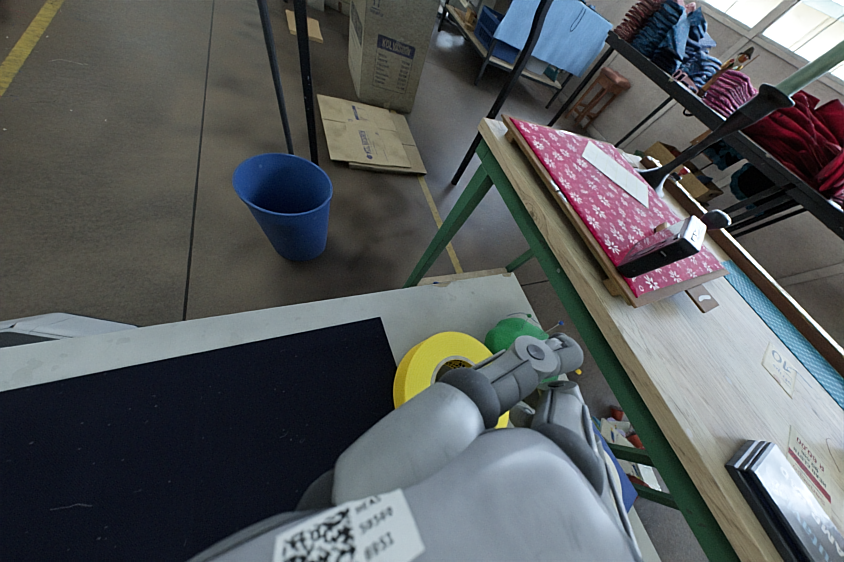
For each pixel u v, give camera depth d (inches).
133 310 28.10
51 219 29.43
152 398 4.91
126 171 35.33
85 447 4.32
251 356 5.84
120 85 41.90
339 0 88.47
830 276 77.25
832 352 15.06
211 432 4.98
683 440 7.84
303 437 5.47
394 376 6.82
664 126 107.41
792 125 39.37
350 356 6.65
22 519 3.78
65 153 33.54
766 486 6.99
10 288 25.37
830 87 73.04
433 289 8.80
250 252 36.16
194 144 41.57
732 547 7.44
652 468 43.48
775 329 14.61
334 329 6.84
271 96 54.64
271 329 6.31
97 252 29.50
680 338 10.36
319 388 6.04
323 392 6.03
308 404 5.80
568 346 3.56
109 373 4.86
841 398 13.25
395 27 54.09
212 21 60.13
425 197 57.10
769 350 12.95
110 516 4.08
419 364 6.00
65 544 3.81
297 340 6.37
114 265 29.49
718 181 95.17
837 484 9.38
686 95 47.79
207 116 45.45
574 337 52.49
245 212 38.94
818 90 74.89
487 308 9.29
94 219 31.03
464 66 113.80
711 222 10.94
